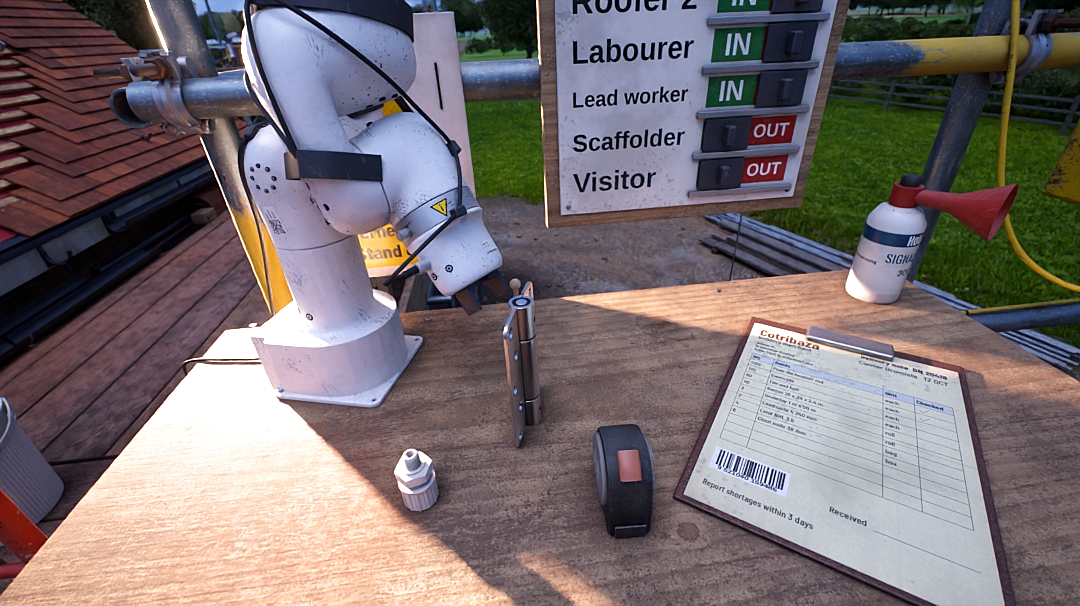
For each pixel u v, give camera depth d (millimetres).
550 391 511
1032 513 362
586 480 408
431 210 384
